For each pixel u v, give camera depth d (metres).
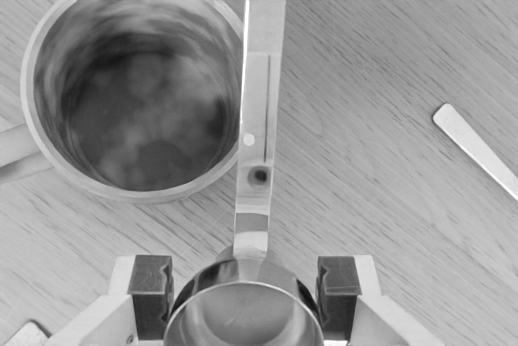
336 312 0.157
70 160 0.223
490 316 0.318
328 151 0.313
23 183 0.289
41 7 0.297
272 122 0.153
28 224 0.288
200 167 0.295
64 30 0.219
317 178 0.311
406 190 0.317
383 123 0.318
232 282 0.143
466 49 0.329
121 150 0.290
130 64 0.294
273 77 0.150
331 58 0.317
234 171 0.305
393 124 0.319
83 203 0.292
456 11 0.330
